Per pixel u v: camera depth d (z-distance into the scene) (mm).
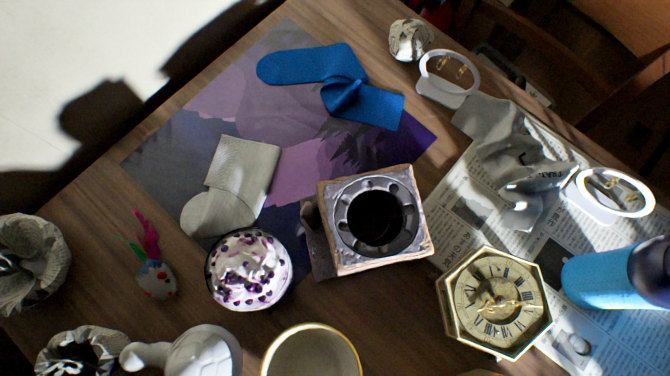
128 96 595
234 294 442
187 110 620
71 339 444
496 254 495
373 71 647
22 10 407
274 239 476
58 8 432
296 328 477
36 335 521
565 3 1583
